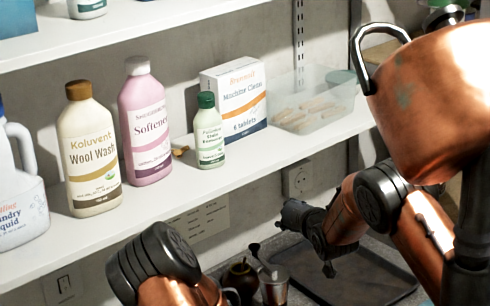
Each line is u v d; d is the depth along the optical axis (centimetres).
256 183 180.6
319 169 194.9
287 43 172.7
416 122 58.9
